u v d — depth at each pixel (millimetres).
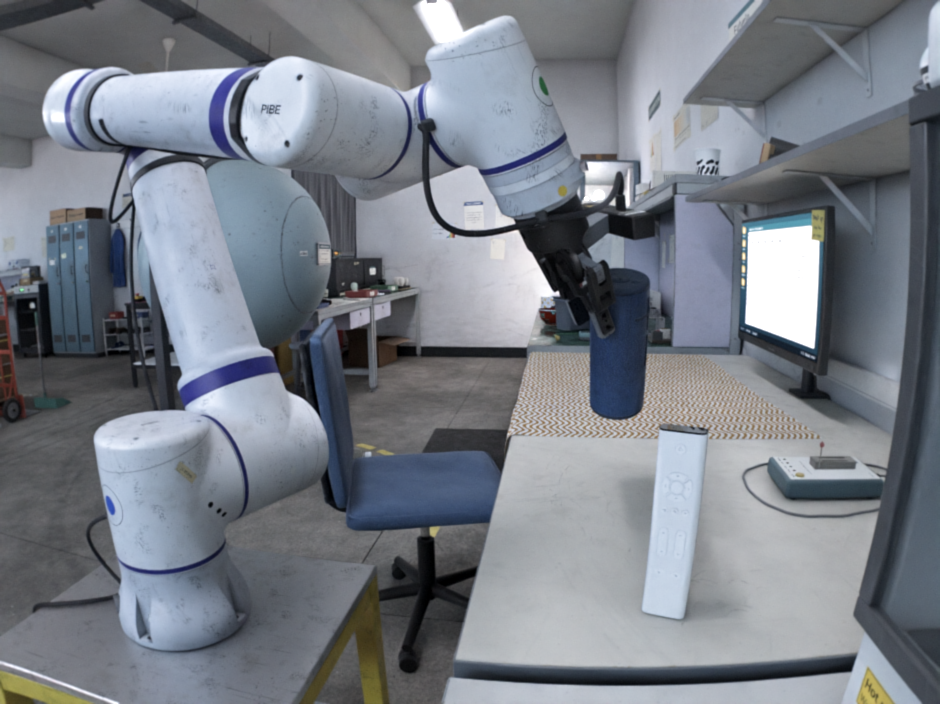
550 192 567
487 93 514
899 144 690
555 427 1077
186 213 808
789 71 1289
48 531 2030
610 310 667
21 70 3794
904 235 911
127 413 3983
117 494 615
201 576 668
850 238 1137
